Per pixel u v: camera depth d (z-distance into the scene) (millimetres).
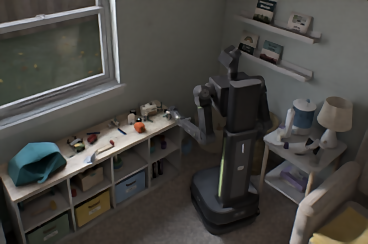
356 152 2648
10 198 2193
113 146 2530
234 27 3263
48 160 2327
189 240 2554
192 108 3525
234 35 3290
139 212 2770
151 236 2580
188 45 3153
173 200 2879
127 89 2872
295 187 2763
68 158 2422
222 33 3401
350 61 2491
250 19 2954
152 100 3109
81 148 2491
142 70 2903
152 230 2626
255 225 2674
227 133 2263
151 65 2948
